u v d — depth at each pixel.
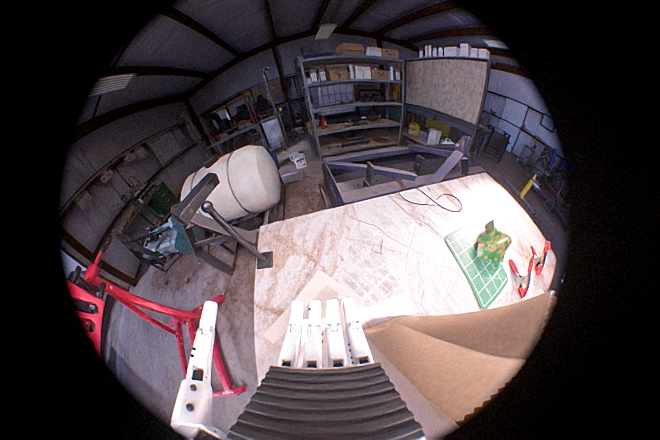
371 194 0.789
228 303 0.973
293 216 1.547
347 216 0.498
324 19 1.593
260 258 0.405
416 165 0.806
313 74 1.250
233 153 0.825
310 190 1.803
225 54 1.987
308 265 0.403
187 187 0.795
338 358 0.067
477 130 0.782
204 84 2.910
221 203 0.837
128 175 1.389
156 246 1.059
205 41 0.971
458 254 0.288
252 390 0.441
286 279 0.384
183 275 1.243
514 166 1.190
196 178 0.800
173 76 1.372
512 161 1.330
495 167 1.358
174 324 0.709
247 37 1.625
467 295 0.204
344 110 2.843
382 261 0.360
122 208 1.193
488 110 1.869
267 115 4.483
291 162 2.536
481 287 0.192
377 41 2.464
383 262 0.357
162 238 1.087
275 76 3.628
